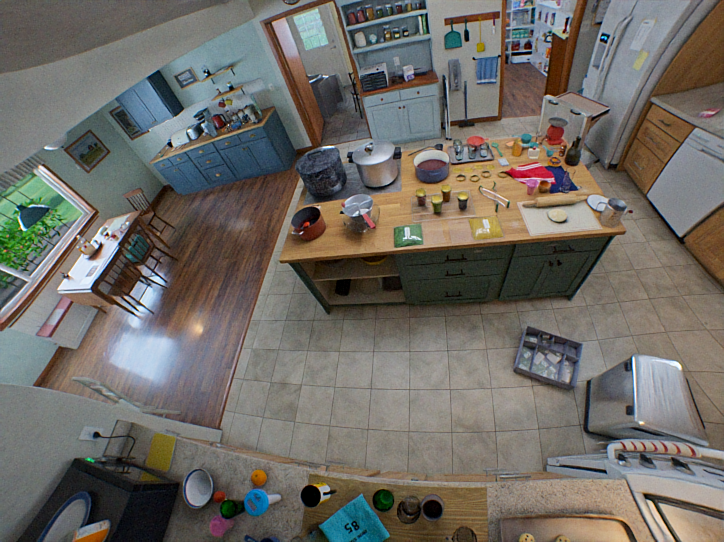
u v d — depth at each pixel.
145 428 1.338
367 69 3.274
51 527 0.853
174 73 3.573
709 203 1.627
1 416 0.886
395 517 0.873
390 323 2.364
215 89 3.805
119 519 0.823
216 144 3.998
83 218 3.925
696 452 0.805
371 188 2.079
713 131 1.564
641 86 1.946
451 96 3.654
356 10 2.867
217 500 0.987
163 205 5.087
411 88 3.271
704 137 1.616
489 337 2.058
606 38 2.180
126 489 0.888
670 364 1.076
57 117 1.120
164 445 1.245
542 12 3.949
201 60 3.430
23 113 1.001
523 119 3.702
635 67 1.930
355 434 1.889
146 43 1.597
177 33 1.859
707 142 1.601
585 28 2.600
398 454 1.736
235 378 2.409
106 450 1.198
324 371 2.251
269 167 4.319
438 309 2.322
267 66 3.517
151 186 5.217
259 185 4.387
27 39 0.739
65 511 0.877
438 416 1.822
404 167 2.143
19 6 0.562
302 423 2.028
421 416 1.853
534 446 1.520
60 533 0.839
